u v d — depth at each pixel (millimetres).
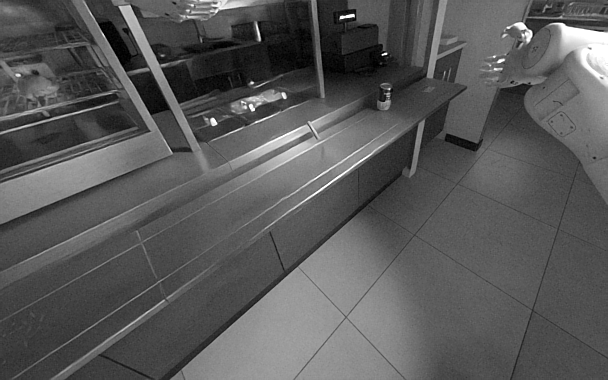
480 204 1751
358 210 1722
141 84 1801
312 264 1440
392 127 1013
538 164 2079
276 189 744
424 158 2223
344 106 1082
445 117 2304
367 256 1465
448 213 1699
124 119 800
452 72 1984
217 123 998
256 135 907
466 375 1011
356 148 899
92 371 743
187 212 685
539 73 379
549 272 1337
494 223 1614
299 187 742
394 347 1099
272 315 1228
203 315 987
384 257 1454
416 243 1521
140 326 800
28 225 601
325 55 1478
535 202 1743
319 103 1118
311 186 748
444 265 1397
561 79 333
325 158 862
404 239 1547
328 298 1283
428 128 2097
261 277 1164
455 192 1859
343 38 1353
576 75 309
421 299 1257
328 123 1064
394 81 1307
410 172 1982
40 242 557
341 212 1480
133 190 688
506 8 1645
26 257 527
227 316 1098
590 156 314
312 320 1202
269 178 788
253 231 621
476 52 1890
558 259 1395
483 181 1943
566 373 1002
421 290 1292
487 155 2215
